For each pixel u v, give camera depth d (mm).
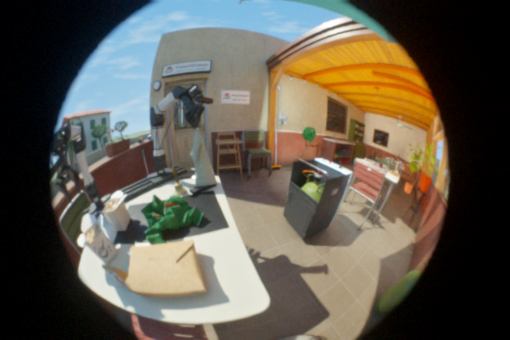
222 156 2624
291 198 1205
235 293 205
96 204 293
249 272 266
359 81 1461
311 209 931
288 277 759
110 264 135
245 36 1550
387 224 981
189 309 139
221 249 335
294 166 1156
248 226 1346
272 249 1053
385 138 2954
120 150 1015
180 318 105
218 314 144
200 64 1593
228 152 2182
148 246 230
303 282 690
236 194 1963
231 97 2168
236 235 392
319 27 532
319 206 877
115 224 269
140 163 1531
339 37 457
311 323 309
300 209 1073
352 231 1102
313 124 3030
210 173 654
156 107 527
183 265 209
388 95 1163
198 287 168
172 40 1102
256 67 2009
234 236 388
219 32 1349
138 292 99
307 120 2921
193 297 175
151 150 1974
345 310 294
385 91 1113
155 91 1582
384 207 1351
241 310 161
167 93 1834
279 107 2559
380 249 692
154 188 636
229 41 1545
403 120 1636
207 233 390
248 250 1046
